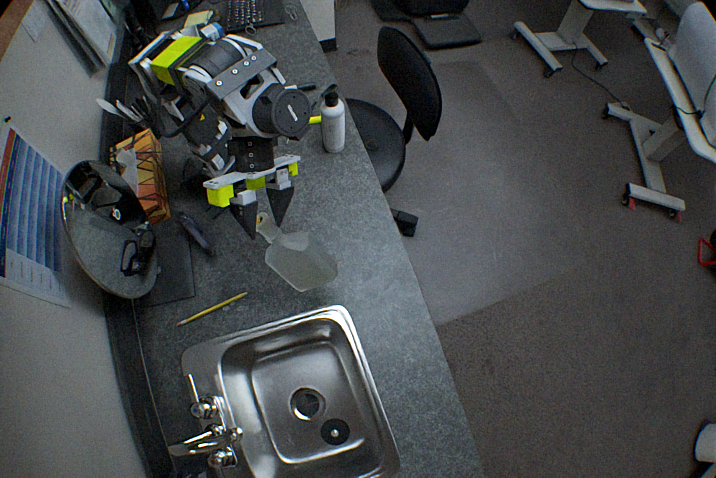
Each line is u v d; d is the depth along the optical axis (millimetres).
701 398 1364
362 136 1166
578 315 1542
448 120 1851
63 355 445
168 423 654
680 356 1458
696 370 1424
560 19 2269
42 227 471
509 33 2138
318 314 737
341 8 2155
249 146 456
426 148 1790
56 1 483
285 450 781
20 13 239
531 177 1760
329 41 1926
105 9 718
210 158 667
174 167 840
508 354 1488
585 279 1598
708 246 1672
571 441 1351
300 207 810
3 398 272
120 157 714
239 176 460
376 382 699
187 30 967
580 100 1969
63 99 579
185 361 697
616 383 1431
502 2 2274
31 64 441
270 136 446
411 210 1683
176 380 685
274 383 834
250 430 719
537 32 2172
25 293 390
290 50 967
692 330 1503
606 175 1793
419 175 1741
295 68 942
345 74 1942
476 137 1823
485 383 1450
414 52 877
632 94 2046
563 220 1689
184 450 417
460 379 1456
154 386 678
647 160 1681
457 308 1548
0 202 358
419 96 909
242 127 447
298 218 802
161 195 771
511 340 1508
